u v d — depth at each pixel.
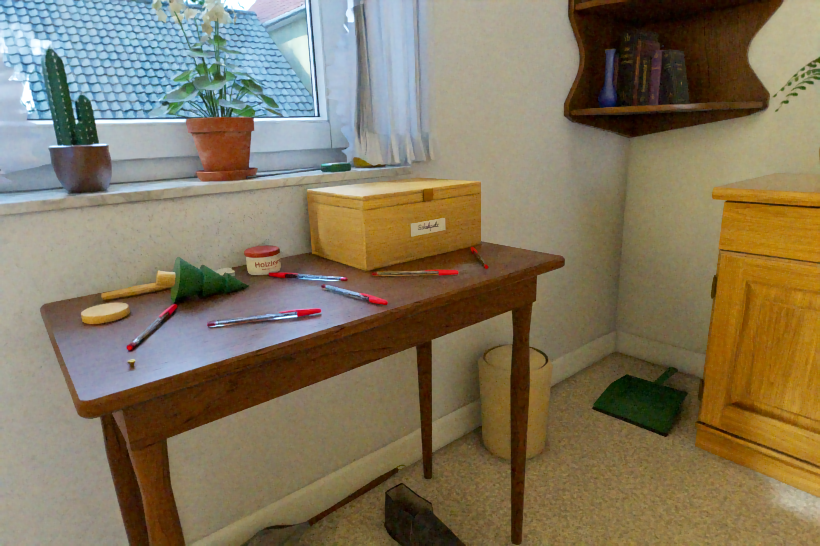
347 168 1.139
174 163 1.090
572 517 1.207
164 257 0.923
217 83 0.929
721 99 1.615
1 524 0.837
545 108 1.538
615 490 1.291
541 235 1.642
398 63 1.134
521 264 0.918
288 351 0.613
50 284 0.820
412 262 0.962
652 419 1.593
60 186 0.969
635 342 2.011
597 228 1.852
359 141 1.093
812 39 1.429
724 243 1.274
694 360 1.845
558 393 1.773
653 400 1.701
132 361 0.555
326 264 0.972
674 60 1.520
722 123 1.641
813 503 1.222
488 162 1.421
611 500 1.257
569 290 1.808
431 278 0.852
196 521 1.056
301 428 1.182
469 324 0.877
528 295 0.971
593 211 1.814
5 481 0.829
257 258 0.902
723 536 1.135
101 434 0.909
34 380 0.830
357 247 0.917
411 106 1.183
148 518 0.594
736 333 1.297
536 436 1.407
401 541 1.134
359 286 0.822
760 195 1.178
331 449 1.250
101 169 0.868
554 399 1.735
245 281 0.876
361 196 0.877
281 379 0.659
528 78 1.464
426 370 1.268
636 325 2.008
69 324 0.698
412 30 1.124
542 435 1.427
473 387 1.561
